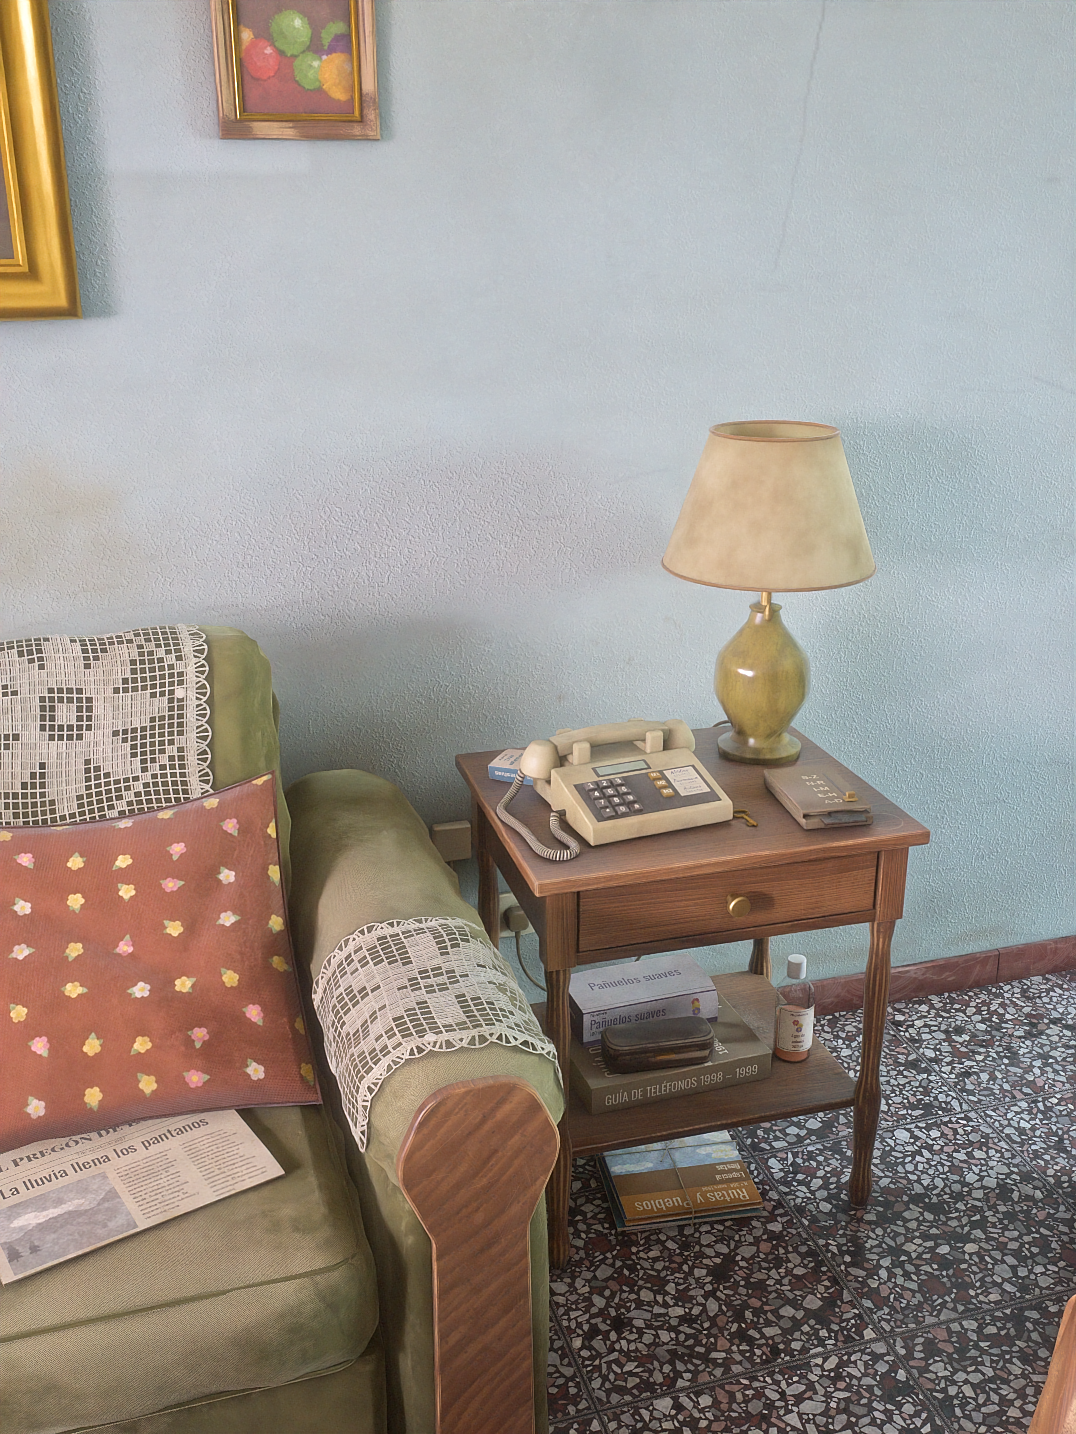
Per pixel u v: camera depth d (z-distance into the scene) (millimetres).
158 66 1806
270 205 1899
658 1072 2043
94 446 1930
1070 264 2289
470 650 2190
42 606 1977
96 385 1906
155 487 1971
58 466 1924
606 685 2280
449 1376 1469
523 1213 1430
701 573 1978
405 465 2067
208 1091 1584
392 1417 1582
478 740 2243
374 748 2195
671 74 2002
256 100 1849
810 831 1892
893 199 2162
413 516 2095
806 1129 2295
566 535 2177
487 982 1526
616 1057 2027
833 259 2164
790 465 1930
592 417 2129
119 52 1788
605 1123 2006
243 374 1958
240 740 1756
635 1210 2068
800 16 2031
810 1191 2151
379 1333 1518
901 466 2314
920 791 2537
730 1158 2181
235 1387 1397
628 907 1831
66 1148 1544
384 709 2179
